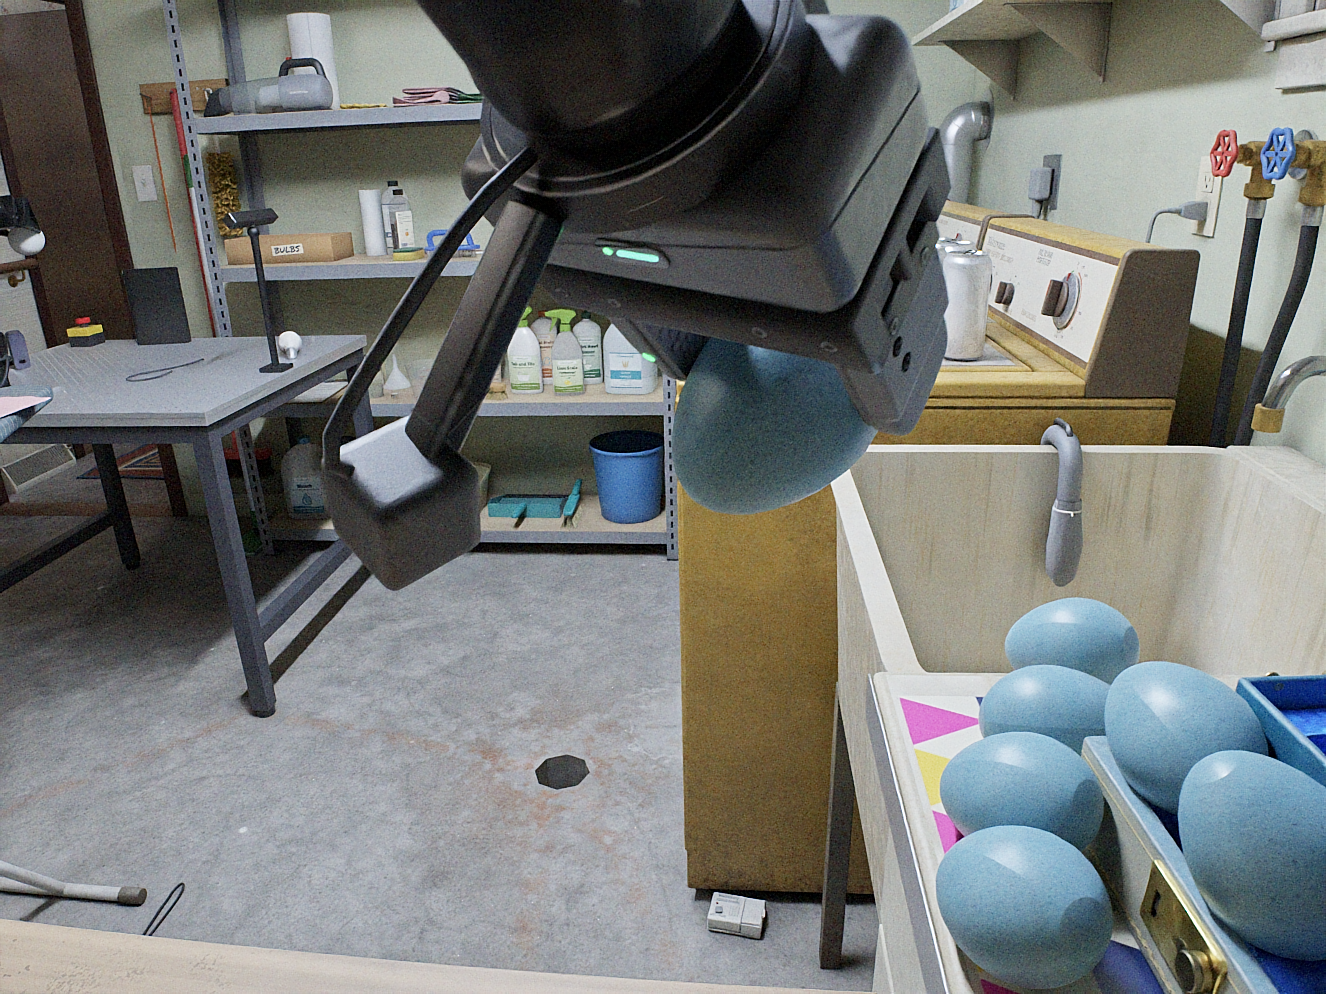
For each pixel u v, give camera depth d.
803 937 1.453
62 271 4.547
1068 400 1.170
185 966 0.321
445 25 0.144
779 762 1.412
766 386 0.247
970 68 2.576
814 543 1.272
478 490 0.181
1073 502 1.064
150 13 2.683
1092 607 0.508
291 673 2.259
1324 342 1.025
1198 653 1.113
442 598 2.637
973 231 1.820
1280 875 0.279
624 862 1.624
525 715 2.069
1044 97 1.987
